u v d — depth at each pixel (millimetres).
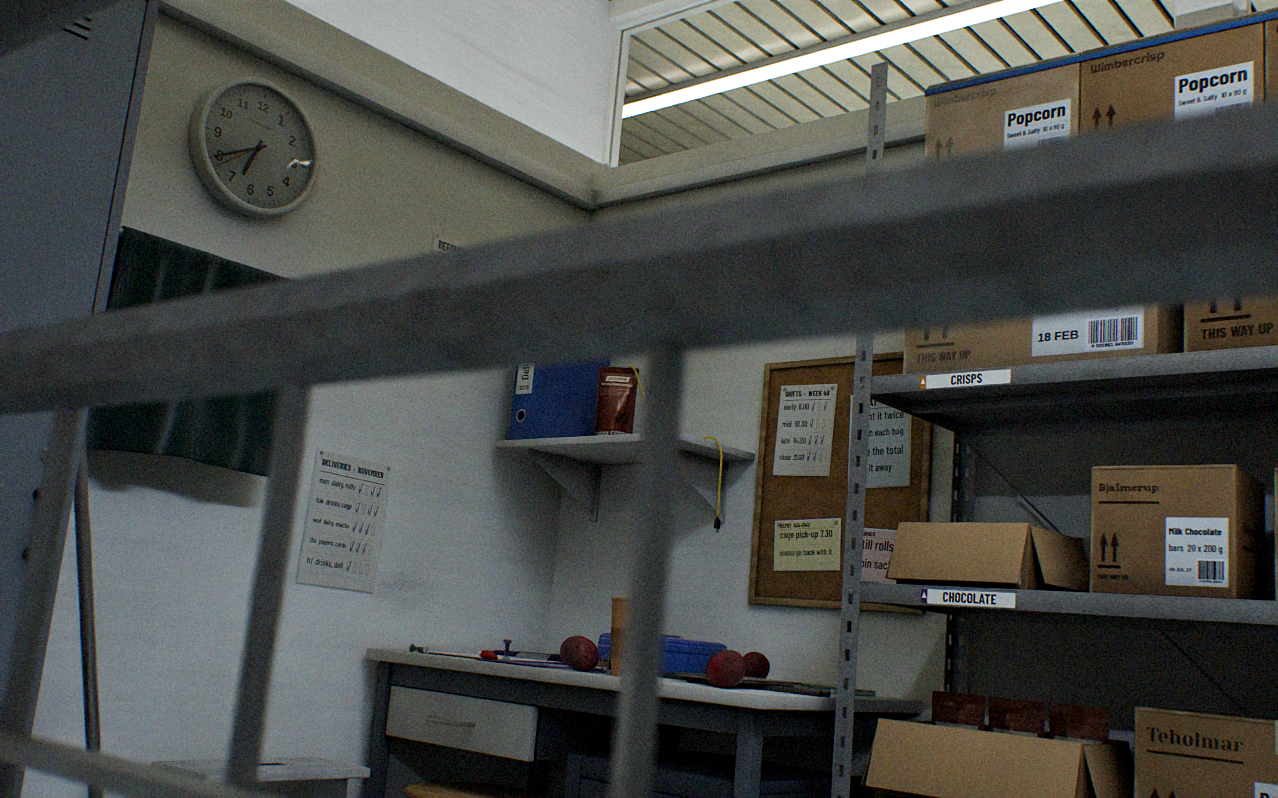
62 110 1928
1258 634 2188
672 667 2676
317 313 175
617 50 3667
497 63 3304
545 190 3403
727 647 2942
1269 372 1996
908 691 2622
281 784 2680
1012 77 2297
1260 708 2186
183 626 2528
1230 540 1885
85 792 2356
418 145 3078
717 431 3092
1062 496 2493
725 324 135
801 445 2905
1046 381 2072
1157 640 2320
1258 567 1988
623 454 3086
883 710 2453
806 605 2805
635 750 134
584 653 2480
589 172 3562
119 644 2423
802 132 3099
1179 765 1904
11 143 1866
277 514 184
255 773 179
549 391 3160
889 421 2766
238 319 187
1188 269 105
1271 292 104
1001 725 2225
